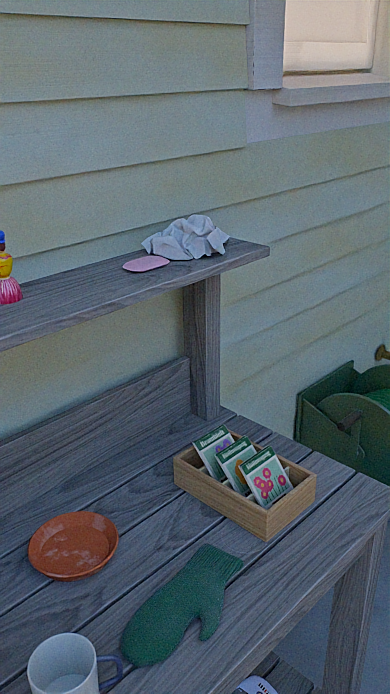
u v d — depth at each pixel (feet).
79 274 3.186
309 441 5.832
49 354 3.459
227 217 4.259
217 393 4.232
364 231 5.754
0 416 3.352
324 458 3.824
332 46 4.984
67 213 3.269
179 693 2.410
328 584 3.275
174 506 3.432
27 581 2.949
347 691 4.102
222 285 4.426
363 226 5.721
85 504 3.463
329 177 5.011
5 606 2.814
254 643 2.613
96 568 2.915
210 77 3.721
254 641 2.622
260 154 4.321
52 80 2.968
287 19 4.565
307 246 5.115
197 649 2.590
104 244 3.535
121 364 3.920
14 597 2.861
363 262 5.936
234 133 4.030
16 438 3.282
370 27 5.300
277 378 5.393
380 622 5.891
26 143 2.977
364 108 5.181
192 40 3.558
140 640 2.554
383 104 5.389
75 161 3.197
